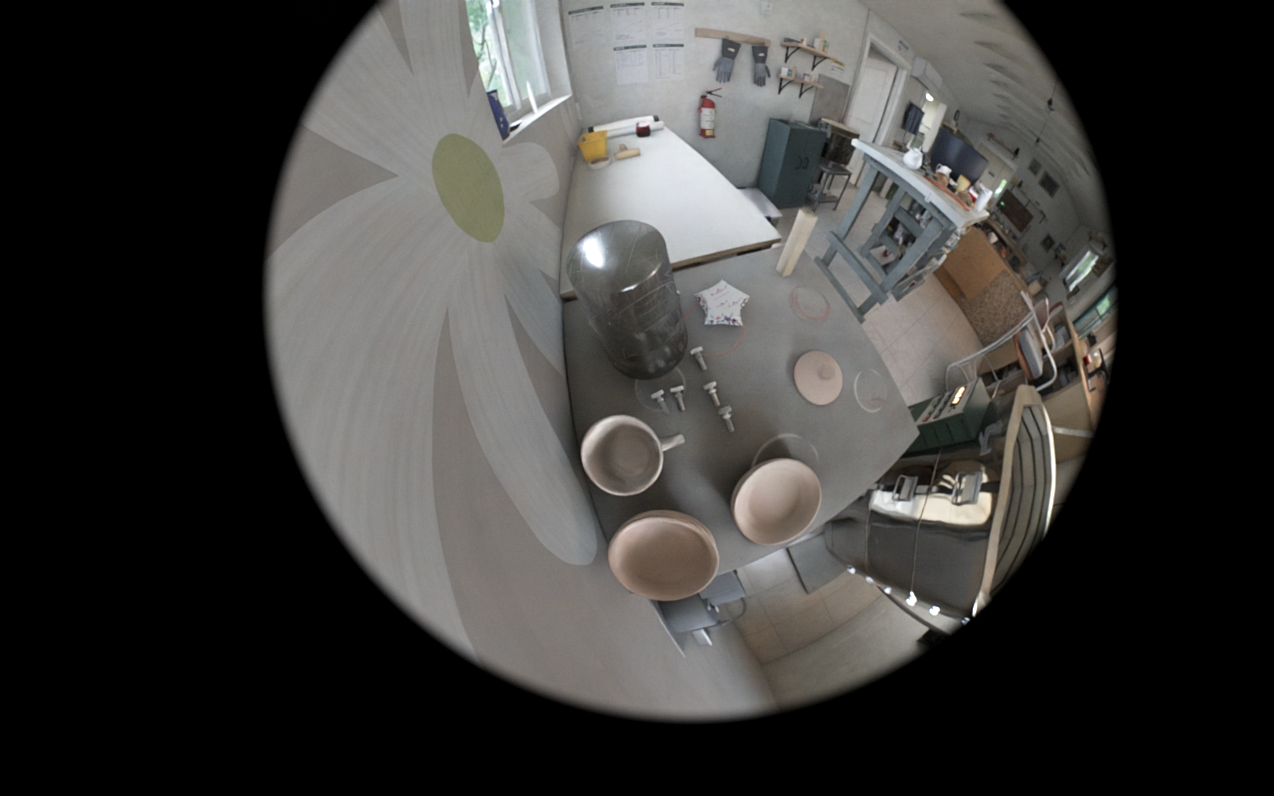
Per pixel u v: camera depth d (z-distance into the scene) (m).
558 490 0.167
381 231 0.053
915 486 0.286
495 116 0.193
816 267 0.467
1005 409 0.156
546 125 0.443
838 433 0.266
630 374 0.317
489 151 0.190
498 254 0.212
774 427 0.282
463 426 0.096
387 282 0.059
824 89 1.375
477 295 0.161
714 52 1.040
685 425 0.288
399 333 0.064
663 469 0.250
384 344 0.051
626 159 0.783
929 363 1.140
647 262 0.194
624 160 0.777
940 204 0.502
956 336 1.246
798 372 0.324
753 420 0.290
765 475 0.225
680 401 0.299
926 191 0.544
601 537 0.180
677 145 0.874
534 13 0.388
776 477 0.224
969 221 0.448
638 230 0.220
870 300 1.122
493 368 0.159
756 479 0.220
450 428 0.083
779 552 0.606
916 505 0.237
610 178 0.681
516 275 0.250
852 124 2.296
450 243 0.128
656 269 0.192
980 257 1.075
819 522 0.187
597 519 0.201
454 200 0.132
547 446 0.194
